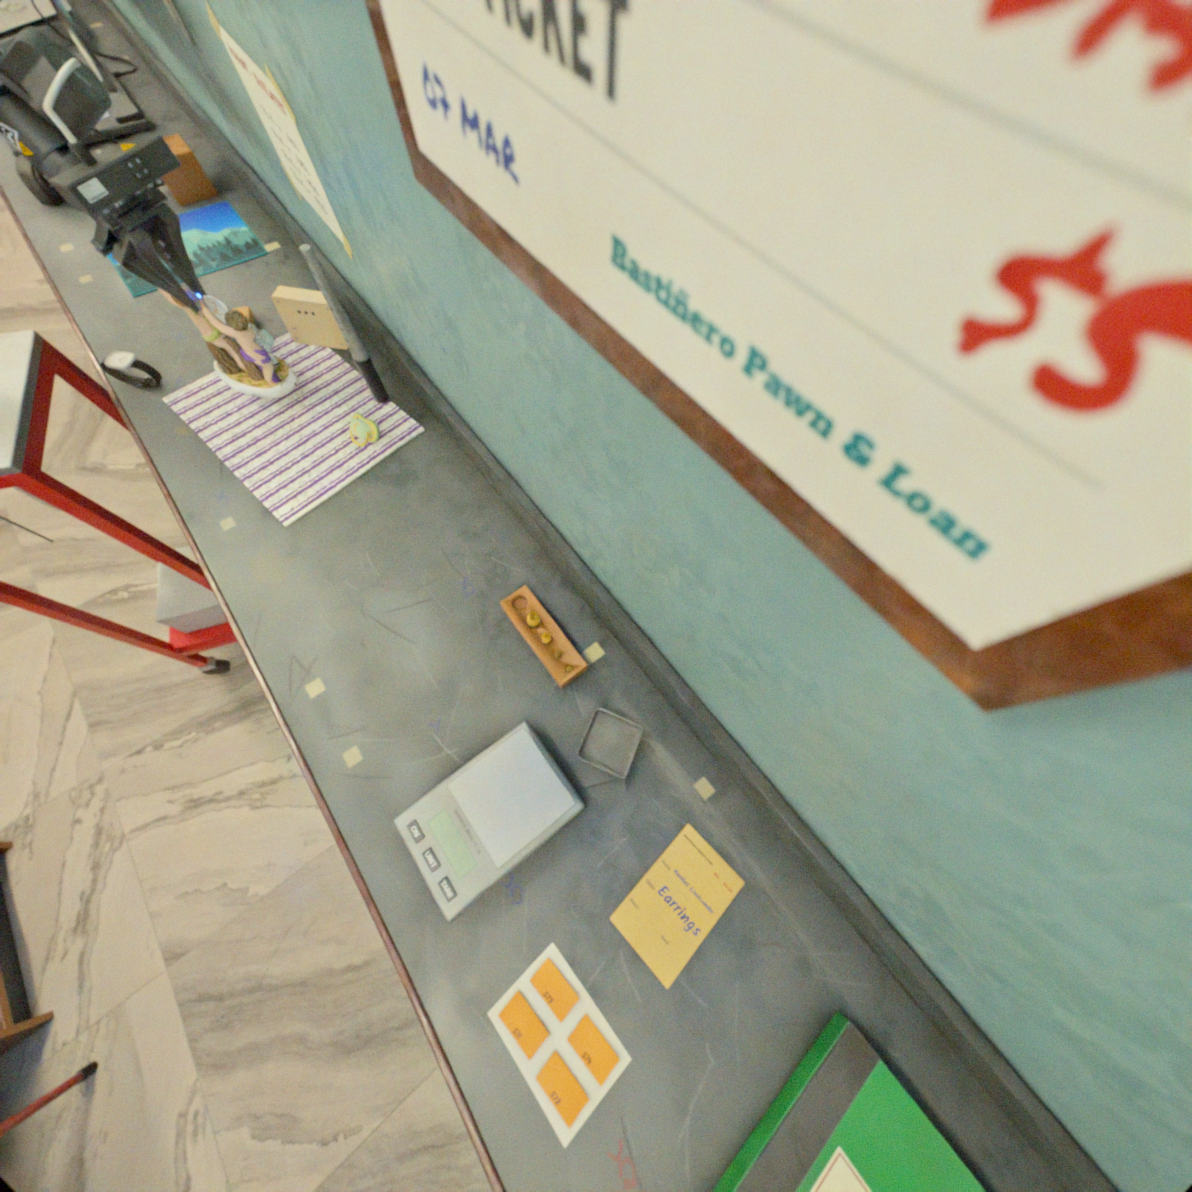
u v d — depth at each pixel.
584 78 0.204
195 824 1.374
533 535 0.739
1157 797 0.196
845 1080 0.473
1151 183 0.106
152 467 0.789
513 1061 0.494
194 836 1.361
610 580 0.611
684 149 0.184
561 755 0.617
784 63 0.145
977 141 0.122
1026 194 0.120
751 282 0.191
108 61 1.311
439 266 0.488
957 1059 0.505
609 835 0.580
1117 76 0.102
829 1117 0.463
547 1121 0.477
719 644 0.450
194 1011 1.209
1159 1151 0.338
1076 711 0.201
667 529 0.405
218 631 1.384
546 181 0.258
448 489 0.786
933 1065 0.502
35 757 1.442
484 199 0.318
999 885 0.310
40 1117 1.132
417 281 0.570
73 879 1.319
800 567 0.291
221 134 1.068
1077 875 0.253
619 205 0.225
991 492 0.162
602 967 0.526
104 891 1.308
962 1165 0.454
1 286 2.266
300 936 1.270
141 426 0.823
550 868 0.564
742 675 0.447
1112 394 0.127
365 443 0.803
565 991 0.515
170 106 1.236
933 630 0.215
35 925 1.278
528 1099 0.483
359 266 0.755
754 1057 0.500
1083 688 0.176
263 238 1.043
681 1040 0.503
